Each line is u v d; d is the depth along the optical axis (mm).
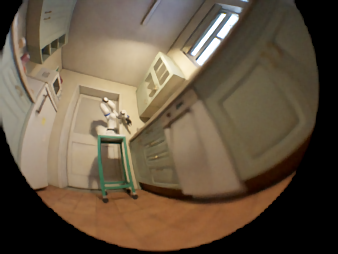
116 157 1345
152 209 323
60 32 711
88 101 1794
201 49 1492
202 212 170
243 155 251
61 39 892
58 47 843
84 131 1323
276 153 106
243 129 303
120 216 196
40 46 403
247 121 297
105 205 309
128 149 1376
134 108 2119
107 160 1215
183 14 1517
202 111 530
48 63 874
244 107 329
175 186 489
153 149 862
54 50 762
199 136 498
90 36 1354
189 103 627
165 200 458
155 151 827
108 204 341
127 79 2416
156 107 1841
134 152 1243
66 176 519
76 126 1271
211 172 340
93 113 1697
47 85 528
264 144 183
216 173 314
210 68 549
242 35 362
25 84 192
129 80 2459
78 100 1620
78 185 555
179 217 183
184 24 1692
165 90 1527
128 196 605
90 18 1107
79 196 301
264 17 196
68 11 631
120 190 822
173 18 1558
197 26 1452
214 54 503
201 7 1380
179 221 145
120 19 1339
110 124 1227
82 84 1656
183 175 476
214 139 412
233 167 259
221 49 483
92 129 1459
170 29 1731
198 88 605
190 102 622
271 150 139
